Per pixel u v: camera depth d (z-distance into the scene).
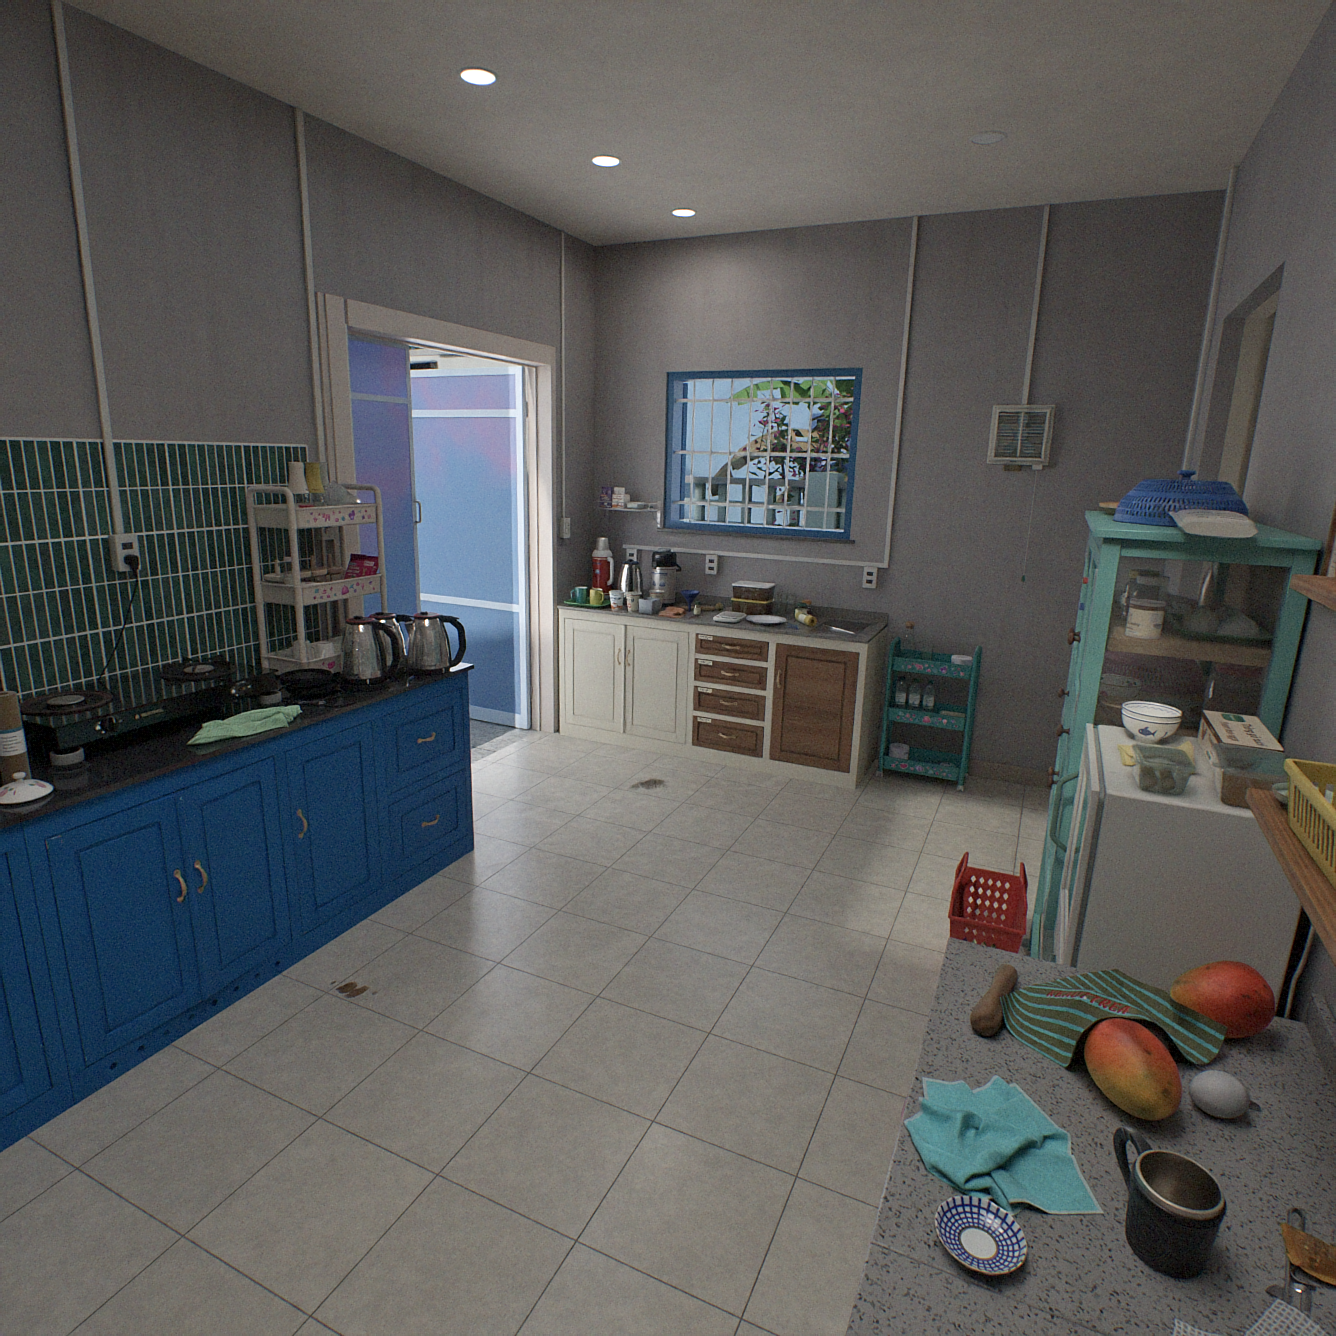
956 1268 0.962
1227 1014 1.324
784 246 4.608
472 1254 1.834
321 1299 1.723
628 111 3.082
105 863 2.210
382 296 3.607
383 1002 2.680
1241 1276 0.954
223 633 3.106
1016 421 4.260
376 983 2.776
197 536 2.960
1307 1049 1.340
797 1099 2.313
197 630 3.008
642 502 5.280
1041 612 4.435
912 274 4.346
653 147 3.438
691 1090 2.338
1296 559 1.731
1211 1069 1.293
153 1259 1.795
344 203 3.359
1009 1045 1.341
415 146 3.480
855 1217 1.949
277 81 2.877
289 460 3.274
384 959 2.909
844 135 3.257
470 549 5.272
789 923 3.202
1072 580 4.337
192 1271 1.772
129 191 2.601
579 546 5.376
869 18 2.383
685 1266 1.819
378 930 3.086
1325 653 1.624
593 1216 1.936
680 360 5.008
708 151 3.468
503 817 4.080
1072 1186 1.073
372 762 3.090
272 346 3.146
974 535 4.500
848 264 4.485
